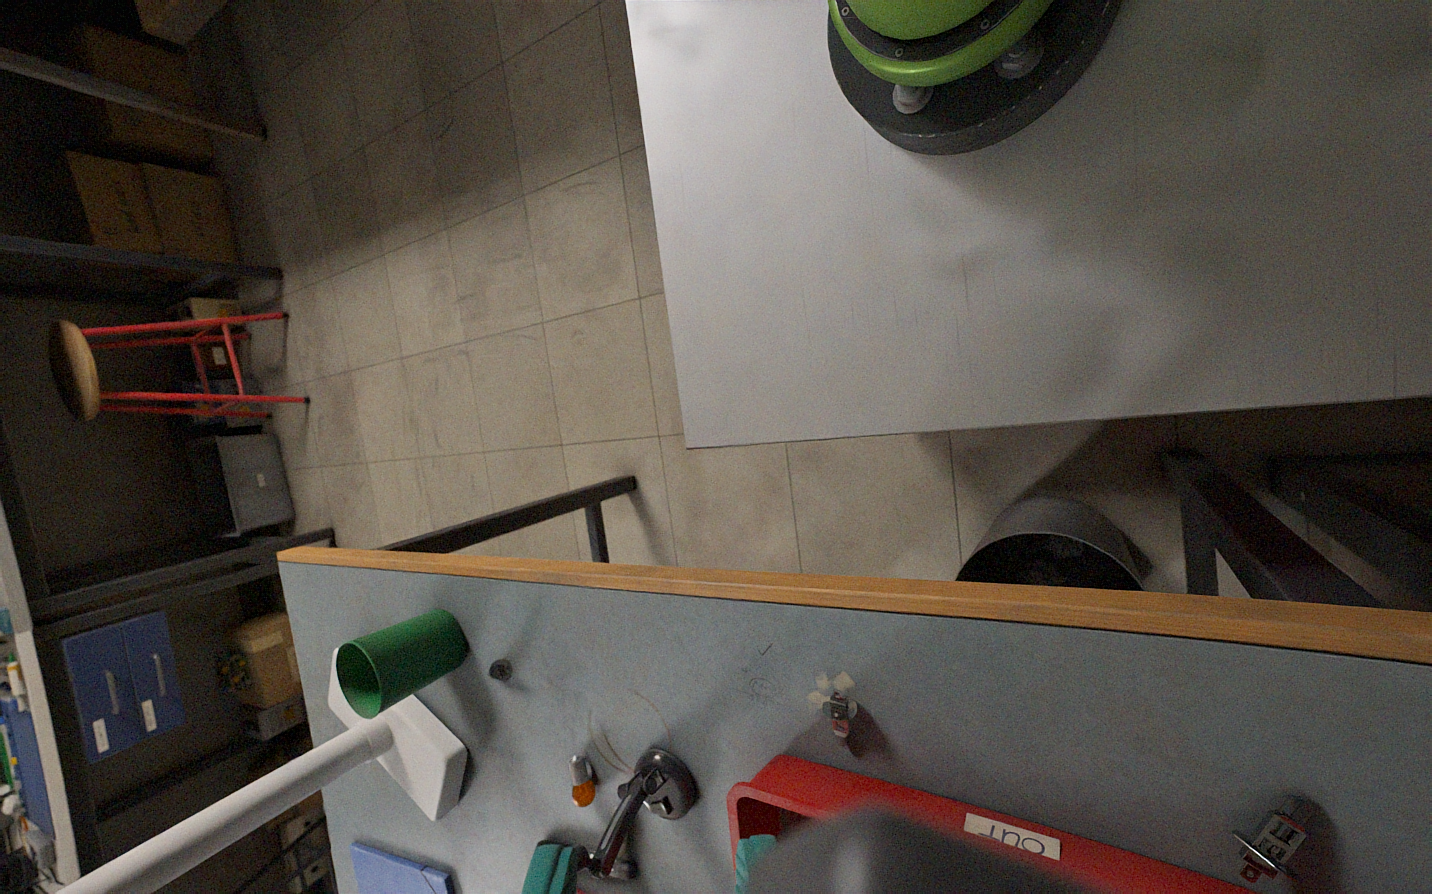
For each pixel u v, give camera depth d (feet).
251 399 6.984
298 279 7.142
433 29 5.333
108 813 7.269
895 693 1.351
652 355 4.624
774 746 1.544
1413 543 1.715
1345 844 1.003
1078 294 1.293
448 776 2.220
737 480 4.396
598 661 1.836
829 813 1.258
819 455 4.036
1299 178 1.107
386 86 5.781
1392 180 1.057
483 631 2.118
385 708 1.951
